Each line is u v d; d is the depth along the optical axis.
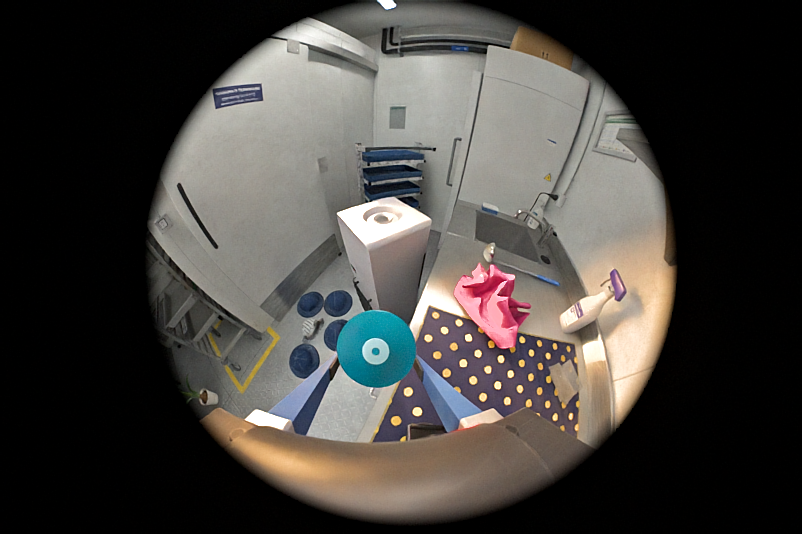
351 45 0.570
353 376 0.100
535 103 0.454
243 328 0.793
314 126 0.873
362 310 1.316
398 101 1.240
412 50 0.723
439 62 0.810
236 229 0.603
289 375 0.813
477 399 0.250
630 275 0.206
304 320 1.165
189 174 0.234
